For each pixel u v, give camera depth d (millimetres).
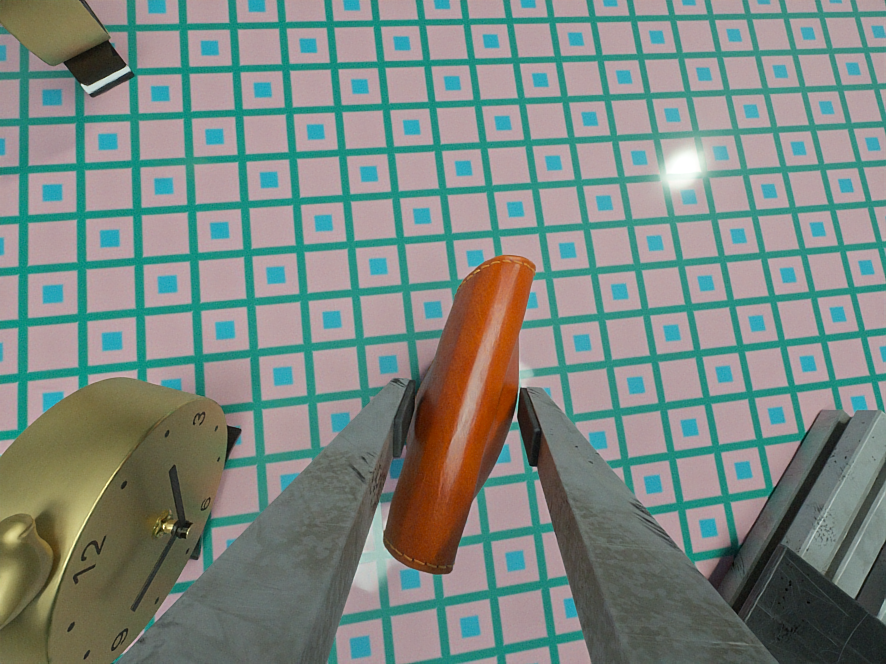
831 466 272
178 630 53
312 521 73
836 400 311
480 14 325
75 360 263
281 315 279
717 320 311
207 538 257
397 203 298
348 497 80
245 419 268
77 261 271
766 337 313
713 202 324
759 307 315
